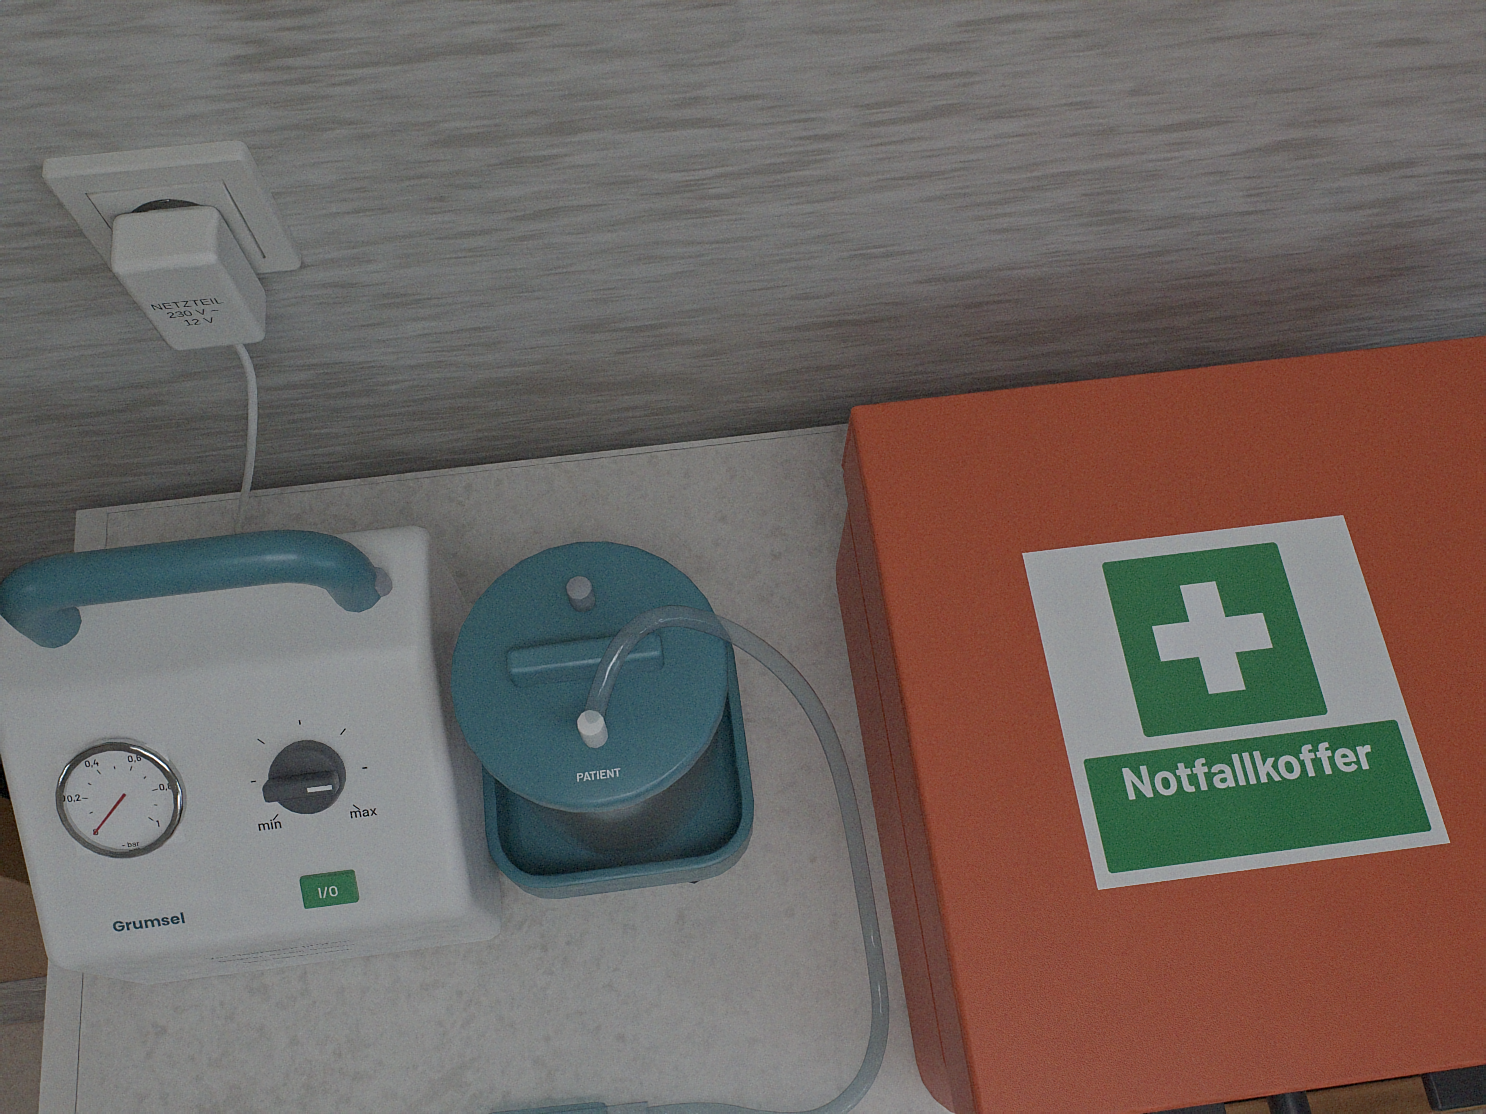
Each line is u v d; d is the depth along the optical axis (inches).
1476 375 25.18
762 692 29.33
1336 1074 20.51
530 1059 26.45
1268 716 22.63
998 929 21.29
